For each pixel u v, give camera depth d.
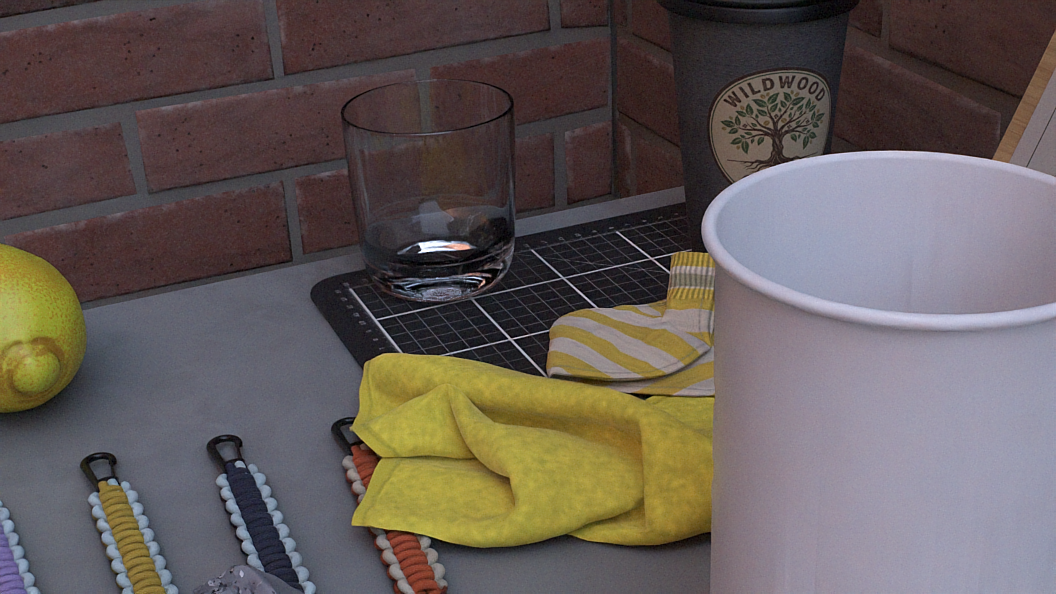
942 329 0.337
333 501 0.598
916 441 0.355
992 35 0.796
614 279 0.766
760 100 0.719
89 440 0.648
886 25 0.887
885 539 0.369
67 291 0.664
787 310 0.358
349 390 0.679
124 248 1.133
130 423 0.660
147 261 1.145
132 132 1.103
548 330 0.719
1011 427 0.355
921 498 0.362
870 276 0.448
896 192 0.436
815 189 0.432
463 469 0.599
